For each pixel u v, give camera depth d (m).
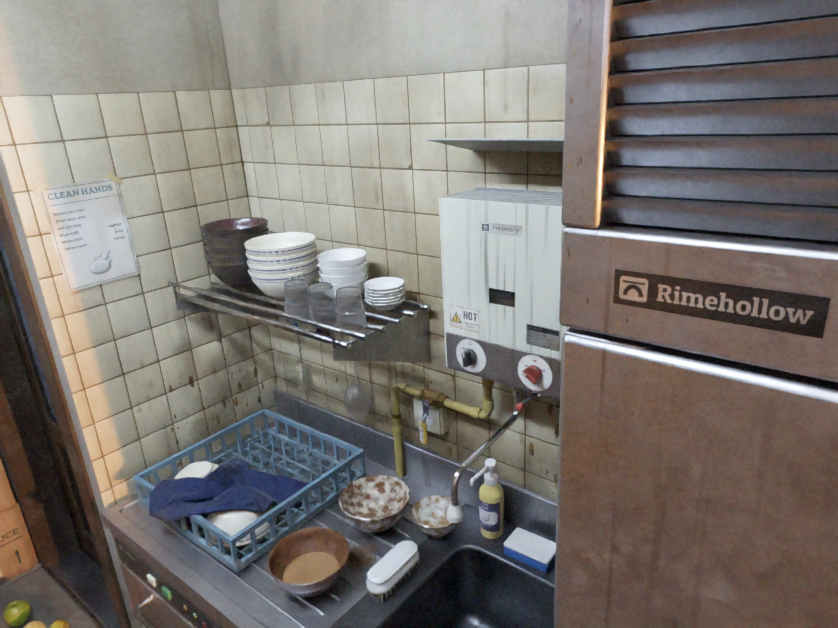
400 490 1.546
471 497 1.547
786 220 0.367
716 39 0.360
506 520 1.492
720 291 0.395
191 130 1.642
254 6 1.548
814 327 0.368
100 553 1.776
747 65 0.358
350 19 1.366
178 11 1.557
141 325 1.631
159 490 1.540
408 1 1.256
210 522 1.414
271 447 1.883
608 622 0.544
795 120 0.352
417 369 1.578
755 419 0.407
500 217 1.112
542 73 1.121
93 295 1.520
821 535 0.404
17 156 1.344
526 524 1.453
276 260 1.445
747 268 0.381
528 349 1.164
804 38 0.337
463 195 1.204
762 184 0.369
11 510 2.262
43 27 1.338
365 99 1.409
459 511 1.165
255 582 1.361
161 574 1.469
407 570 1.318
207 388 1.827
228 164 1.746
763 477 0.416
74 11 1.378
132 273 1.582
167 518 1.462
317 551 1.393
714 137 0.382
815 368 0.375
